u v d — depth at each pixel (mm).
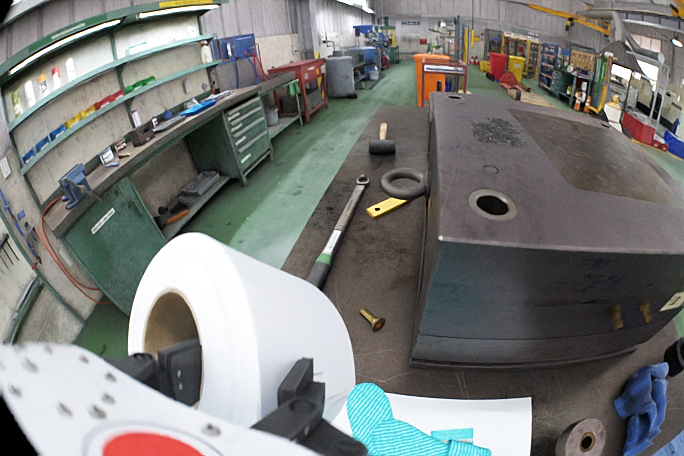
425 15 9779
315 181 2250
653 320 192
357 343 419
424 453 246
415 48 11040
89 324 956
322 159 2591
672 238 135
